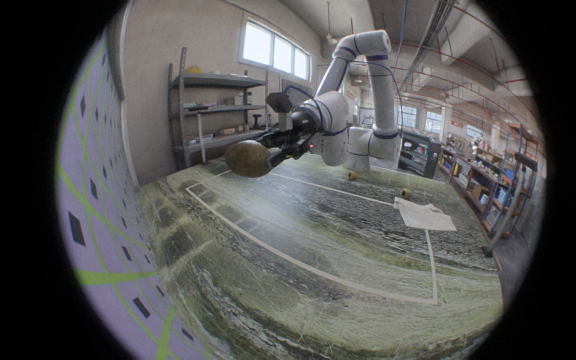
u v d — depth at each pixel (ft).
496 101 6.462
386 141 2.476
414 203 1.925
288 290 0.929
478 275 0.526
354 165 3.265
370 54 1.629
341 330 0.611
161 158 3.880
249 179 2.746
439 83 14.768
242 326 0.611
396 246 1.272
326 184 2.624
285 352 0.471
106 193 0.391
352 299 0.833
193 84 4.121
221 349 0.401
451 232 1.258
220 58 4.702
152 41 1.819
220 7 3.157
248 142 0.858
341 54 1.753
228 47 4.757
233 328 0.580
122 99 1.197
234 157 0.817
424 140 5.718
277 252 1.282
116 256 0.249
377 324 0.600
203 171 3.080
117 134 1.005
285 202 2.079
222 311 0.683
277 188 2.453
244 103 6.764
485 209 3.822
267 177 2.849
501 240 2.128
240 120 6.881
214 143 4.490
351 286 0.941
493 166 4.335
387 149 2.563
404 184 2.649
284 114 0.994
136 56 1.609
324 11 6.796
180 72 2.649
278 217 1.770
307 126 1.080
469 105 14.248
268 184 2.578
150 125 3.202
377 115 2.332
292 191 2.374
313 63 11.702
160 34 1.913
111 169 0.599
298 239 1.450
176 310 0.544
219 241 1.328
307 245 1.376
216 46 4.246
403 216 1.711
